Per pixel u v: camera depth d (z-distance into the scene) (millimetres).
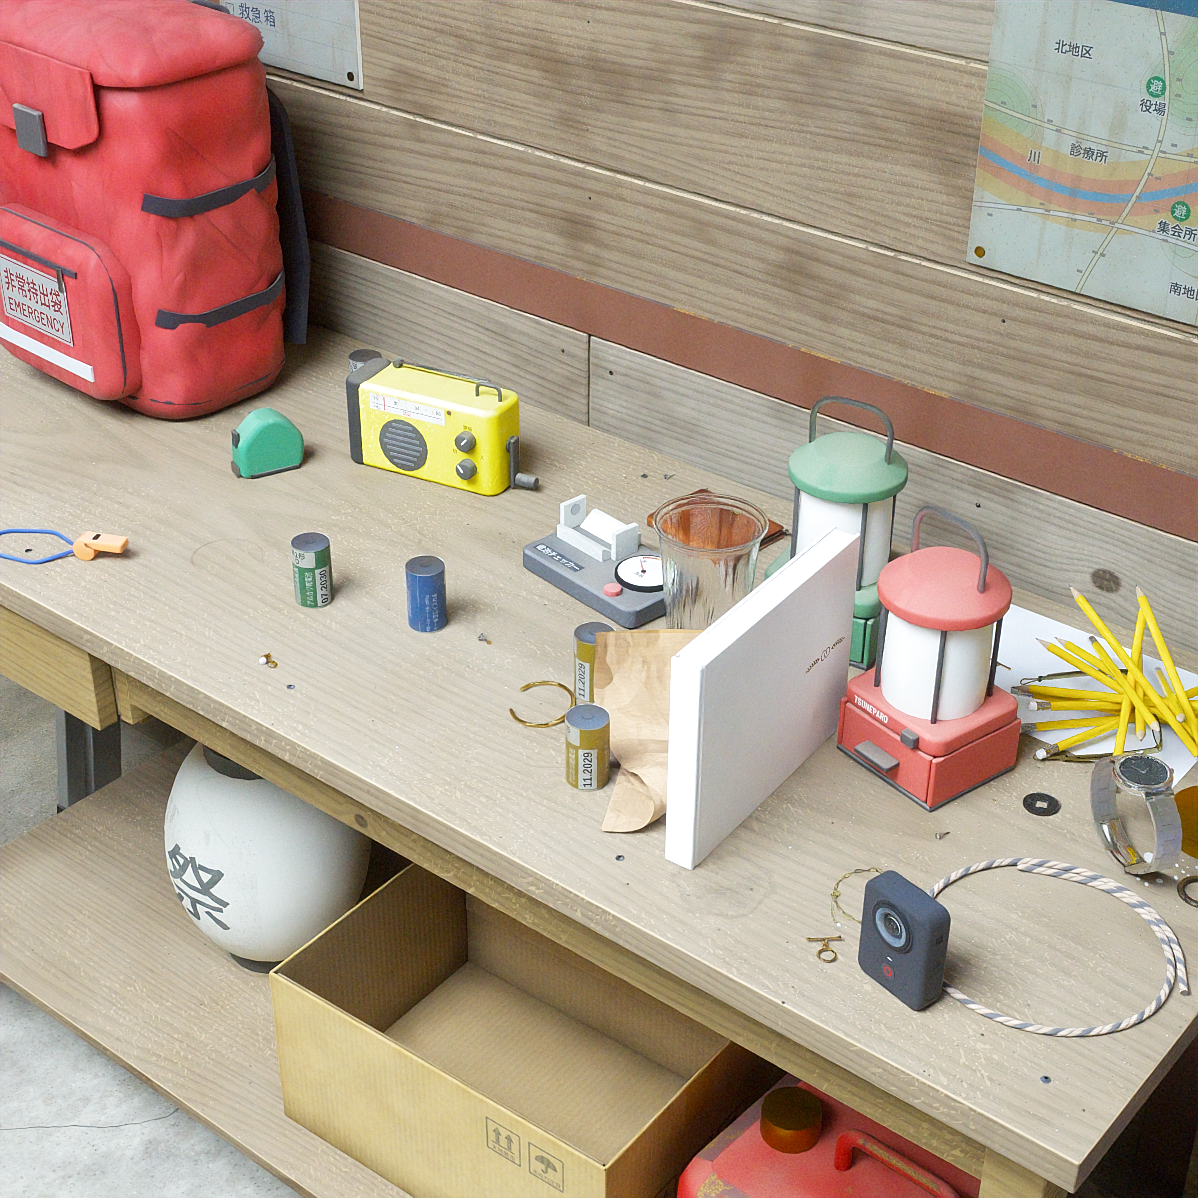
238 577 1784
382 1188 1978
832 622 1511
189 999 2206
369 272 2177
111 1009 2191
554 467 1968
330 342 2218
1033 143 1588
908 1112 1339
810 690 1517
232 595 1758
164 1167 2229
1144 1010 1311
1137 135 1528
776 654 1442
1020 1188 1292
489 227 2029
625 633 1600
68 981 2229
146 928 2306
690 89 1792
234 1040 2152
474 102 1969
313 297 2256
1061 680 1650
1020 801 1511
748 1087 1952
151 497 1909
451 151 2019
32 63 1881
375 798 1532
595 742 1494
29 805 2789
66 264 1937
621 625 1713
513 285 2038
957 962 1357
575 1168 1767
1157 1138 1955
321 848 2119
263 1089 2091
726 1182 1771
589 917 1419
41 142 1913
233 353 2023
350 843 2153
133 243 1915
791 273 1805
